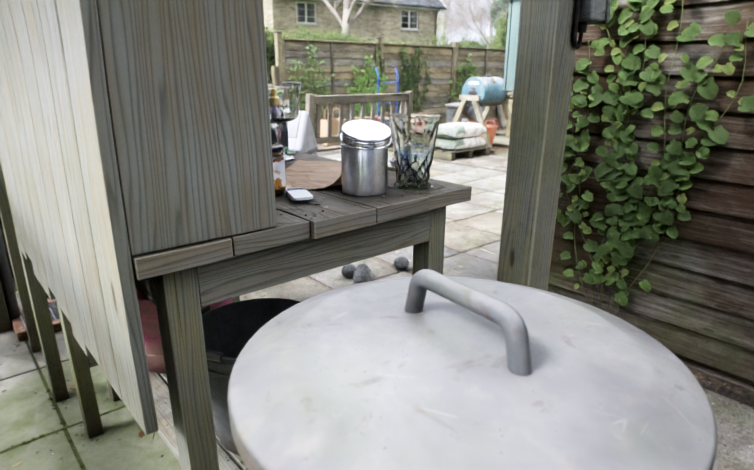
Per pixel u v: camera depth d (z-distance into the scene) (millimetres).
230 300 1395
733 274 1804
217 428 1060
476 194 4809
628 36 1877
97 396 1786
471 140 6809
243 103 642
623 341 449
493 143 7919
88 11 507
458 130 6578
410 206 877
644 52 1848
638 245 2048
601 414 352
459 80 9620
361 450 325
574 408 357
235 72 626
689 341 1972
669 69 1823
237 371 433
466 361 408
